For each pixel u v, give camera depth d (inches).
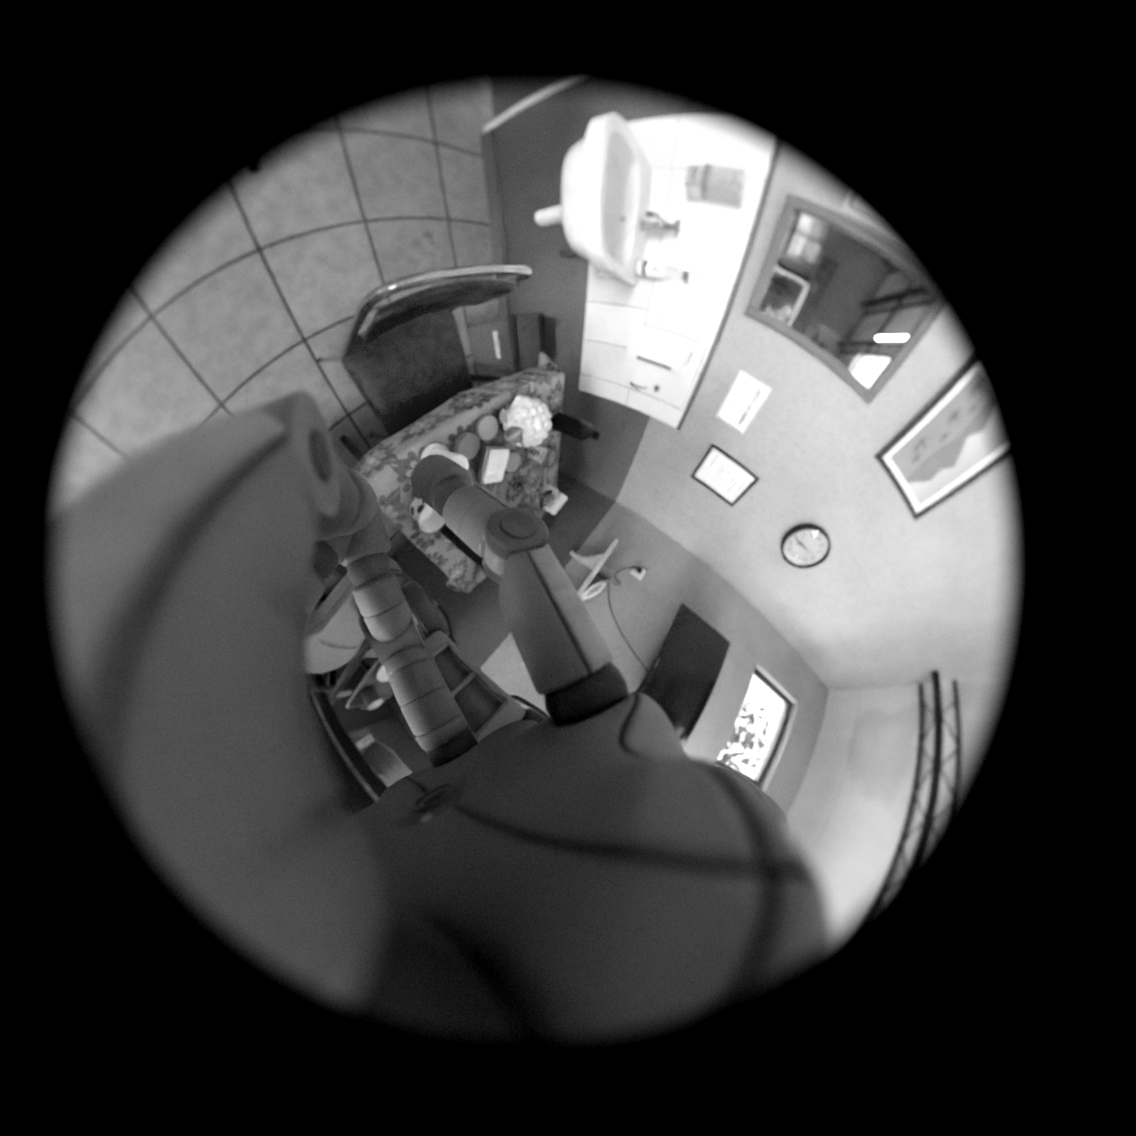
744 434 19.31
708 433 24.49
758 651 33.51
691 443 28.48
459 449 18.02
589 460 50.46
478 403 16.97
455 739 2.18
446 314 12.32
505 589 2.16
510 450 25.31
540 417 18.81
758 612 38.17
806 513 16.60
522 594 2.00
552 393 23.26
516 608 2.00
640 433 34.82
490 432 19.60
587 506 54.79
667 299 10.61
